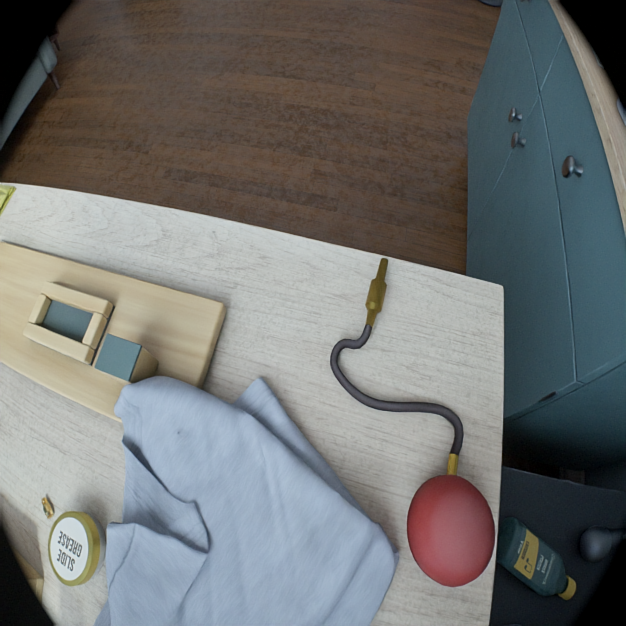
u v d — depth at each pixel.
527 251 0.647
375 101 1.530
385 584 0.230
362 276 0.340
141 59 1.796
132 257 0.362
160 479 0.272
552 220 0.558
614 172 0.375
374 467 0.275
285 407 0.296
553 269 0.536
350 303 0.330
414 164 1.375
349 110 1.512
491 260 0.850
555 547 0.439
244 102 1.570
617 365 0.365
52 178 1.480
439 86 1.563
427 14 1.828
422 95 1.539
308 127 1.481
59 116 1.672
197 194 1.368
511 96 0.830
